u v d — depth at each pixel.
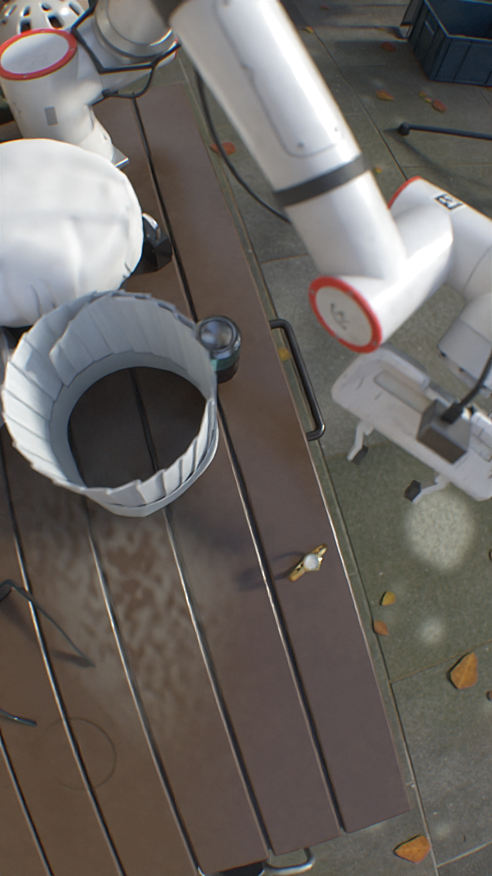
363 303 0.368
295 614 0.600
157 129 0.742
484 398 1.318
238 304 0.678
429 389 0.443
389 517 1.235
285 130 0.301
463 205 0.396
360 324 0.394
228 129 1.467
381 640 1.172
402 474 1.259
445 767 1.110
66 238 0.482
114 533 0.607
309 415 1.279
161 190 0.714
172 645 0.584
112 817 0.532
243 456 0.636
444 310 1.367
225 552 0.610
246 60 0.270
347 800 0.553
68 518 0.607
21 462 0.618
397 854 1.053
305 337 1.320
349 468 1.254
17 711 0.553
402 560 1.215
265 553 0.614
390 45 1.631
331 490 1.241
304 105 0.291
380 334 0.384
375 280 0.371
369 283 0.370
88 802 0.535
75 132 0.605
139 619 0.588
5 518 0.602
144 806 0.538
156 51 0.538
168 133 0.741
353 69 1.581
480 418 0.442
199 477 0.627
